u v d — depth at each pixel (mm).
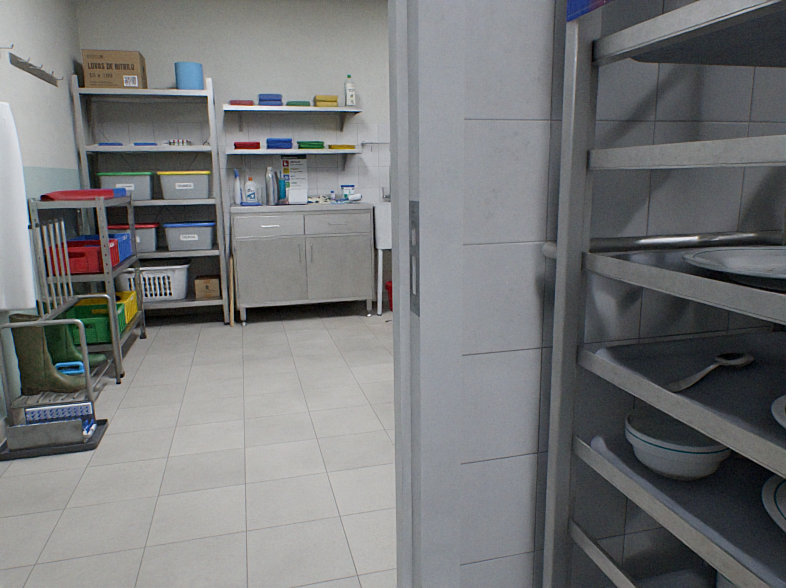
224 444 2463
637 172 914
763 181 978
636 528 1055
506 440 949
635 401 1000
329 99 4572
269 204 4304
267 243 4318
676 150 589
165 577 1646
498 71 827
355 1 4714
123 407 2880
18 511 1987
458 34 796
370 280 4572
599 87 870
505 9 812
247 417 2737
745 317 1024
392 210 947
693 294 579
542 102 853
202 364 3527
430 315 866
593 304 941
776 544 607
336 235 4436
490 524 973
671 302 979
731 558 554
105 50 4005
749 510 668
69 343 2988
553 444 822
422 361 877
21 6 3137
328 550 1753
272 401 2927
